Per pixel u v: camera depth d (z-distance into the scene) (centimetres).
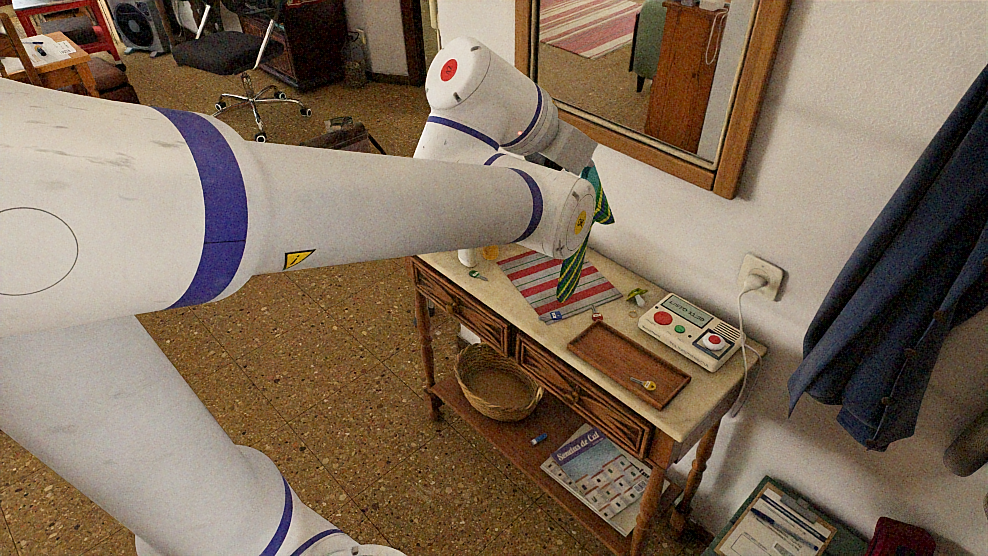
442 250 57.3
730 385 123.1
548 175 72.4
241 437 210.9
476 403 187.6
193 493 56.4
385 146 364.5
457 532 184.2
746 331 133.5
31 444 45.5
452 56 77.6
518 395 196.8
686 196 128.7
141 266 29.2
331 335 247.1
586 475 171.8
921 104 90.3
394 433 211.2
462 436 209.9
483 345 201.4
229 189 32.5
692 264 135.9
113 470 49.4
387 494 194.0
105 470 49.0
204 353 240.6
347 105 407.4
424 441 208.6
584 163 92.2
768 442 143.8
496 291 145.3
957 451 101.9
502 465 201.2
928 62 87.3
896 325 91.2
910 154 94.4
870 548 125.7
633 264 149.5
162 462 52.1
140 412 48.5
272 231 36.6
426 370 197.5
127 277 28.9
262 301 263.0
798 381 110.9
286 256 39.1
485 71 75.1
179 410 52.8
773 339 129.2
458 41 77.5
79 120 27.2
